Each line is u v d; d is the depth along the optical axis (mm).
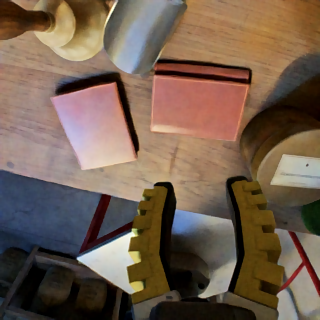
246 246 103
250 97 262
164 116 263
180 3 181
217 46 235
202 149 304
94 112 268
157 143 304
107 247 559
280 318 1040
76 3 193
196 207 361
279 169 224
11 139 317
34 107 288
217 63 245
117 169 332
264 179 232
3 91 278
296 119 223
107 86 253
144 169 328
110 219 1630
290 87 251
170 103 255
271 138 221
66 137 309
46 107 287
